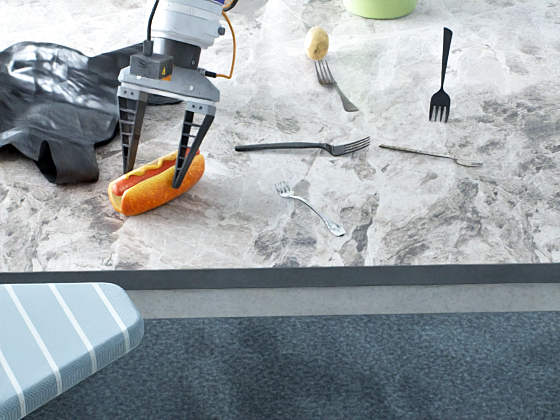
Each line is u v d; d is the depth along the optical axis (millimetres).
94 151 2067
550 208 2016
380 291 1923
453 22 2513
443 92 2260
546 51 2425
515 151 2146
